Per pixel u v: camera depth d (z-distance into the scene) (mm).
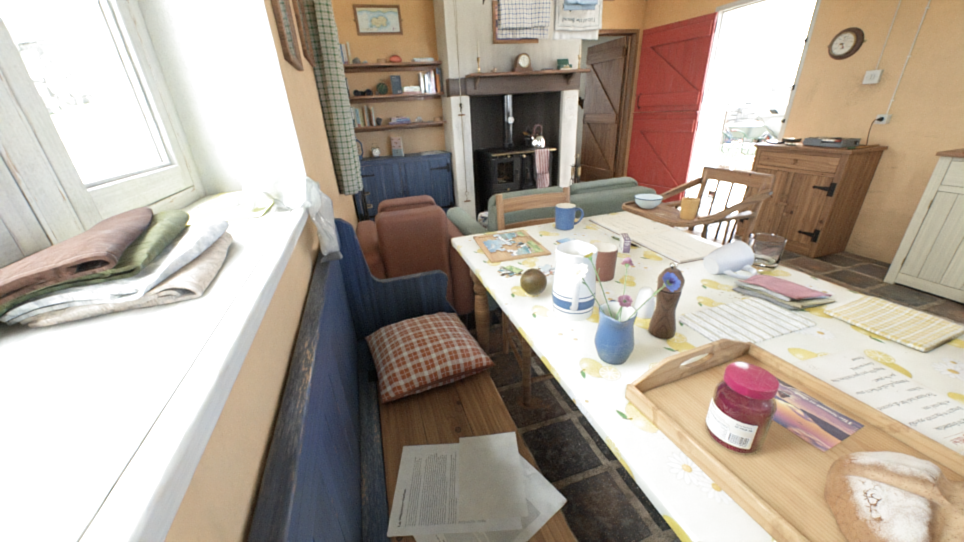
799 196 2852
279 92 918
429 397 1088
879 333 744
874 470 425
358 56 3702
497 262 1213
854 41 2626
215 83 873
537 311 914
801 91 3020
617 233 1403
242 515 320
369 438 962
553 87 3942
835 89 2807
